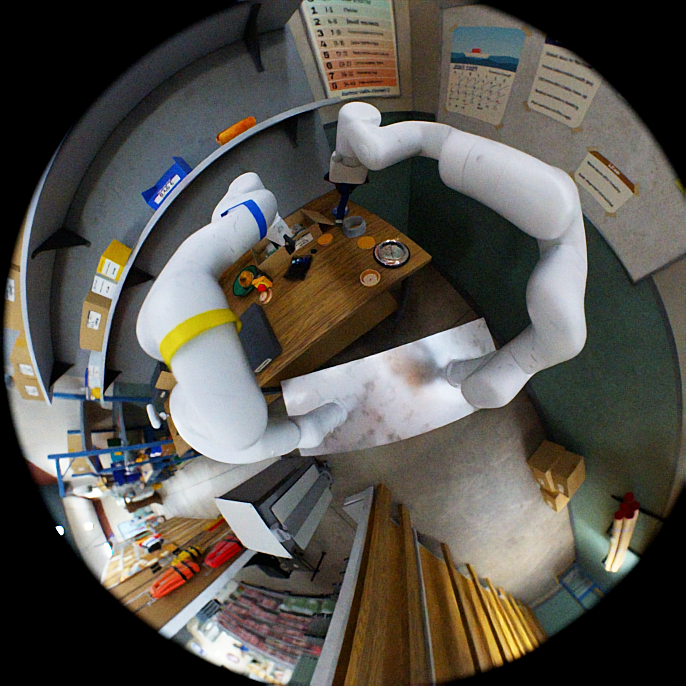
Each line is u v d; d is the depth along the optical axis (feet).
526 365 0.628
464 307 4.411
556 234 0.218
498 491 2.755
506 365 0.725
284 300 2.112
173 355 0.235
